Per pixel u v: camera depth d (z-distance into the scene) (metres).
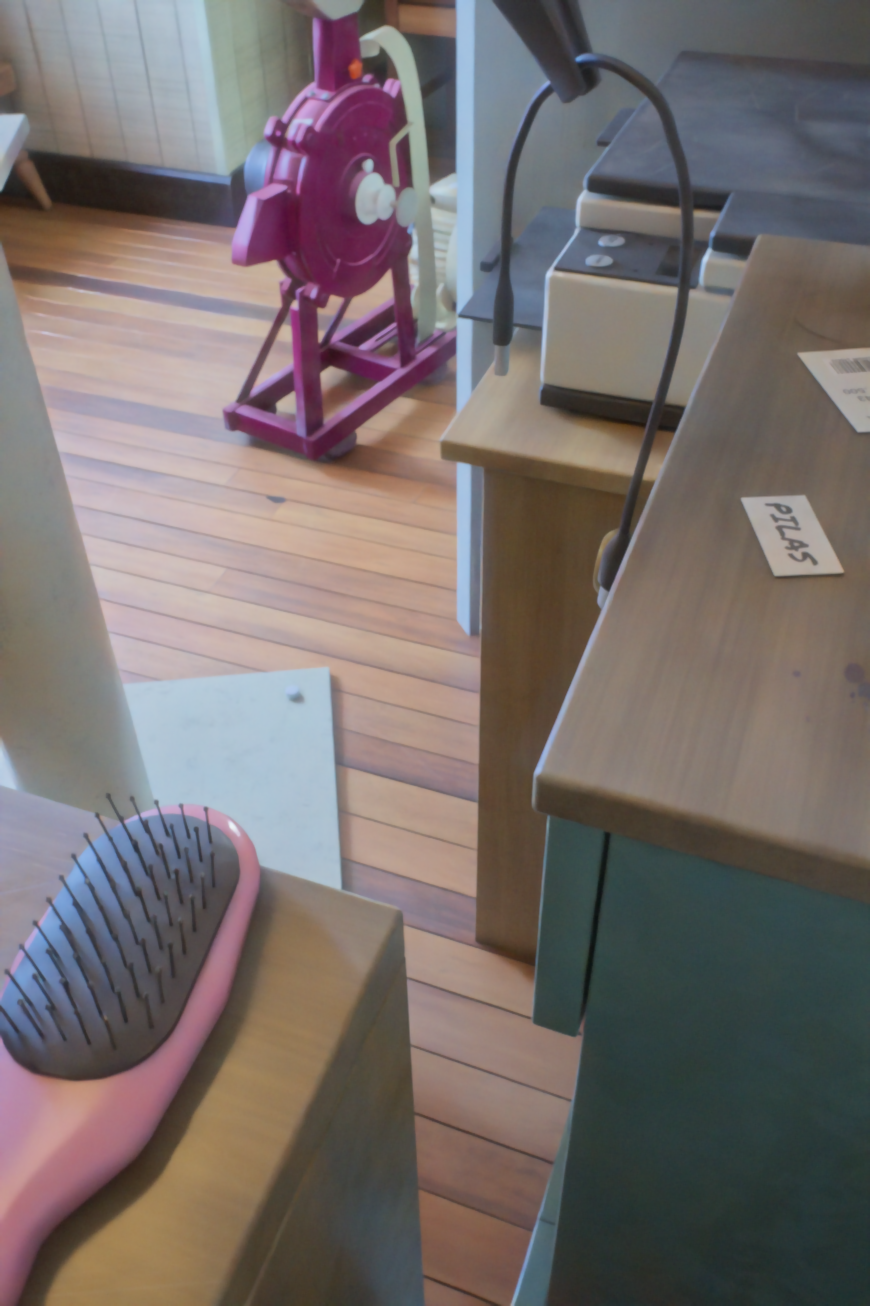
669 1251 0.504
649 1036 0.401
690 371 0.769
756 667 0.360
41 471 0.945
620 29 1.123
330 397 2.091
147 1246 0.291
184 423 2.030
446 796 1.372
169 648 1.581
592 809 0.329
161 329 2.306
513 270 0.955
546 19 0.356
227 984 0.332
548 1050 1.125
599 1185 0.488
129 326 2.318
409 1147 0.465
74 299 2.415
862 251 0.595
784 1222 0.450
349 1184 0.382
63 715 1.087
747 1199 0.449
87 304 2.396
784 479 0.439
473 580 1.505
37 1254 0.286
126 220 2.735
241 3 2.531
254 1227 0.296
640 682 0.356
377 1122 0.400
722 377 0.499
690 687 0.354
